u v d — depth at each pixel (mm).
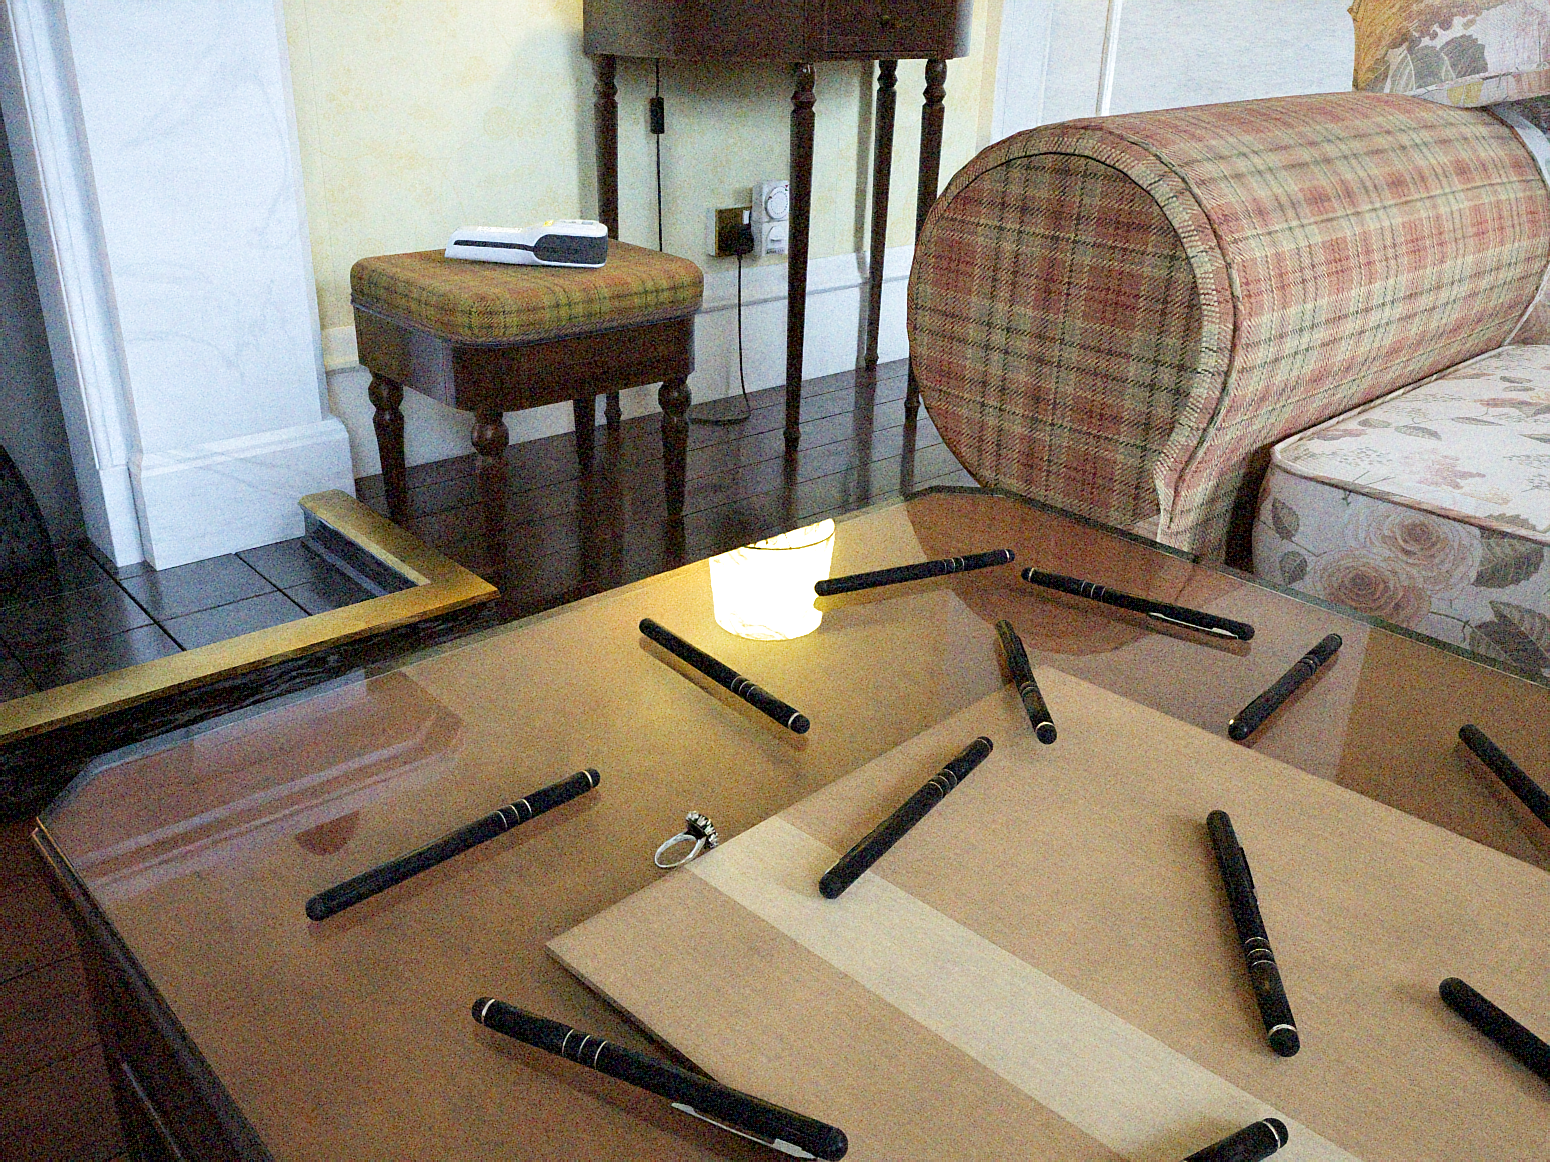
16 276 1694
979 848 504
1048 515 850
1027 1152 373
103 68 1539
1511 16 1239
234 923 468
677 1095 383
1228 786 548
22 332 1719
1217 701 632
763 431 2415
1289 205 981
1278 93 2946
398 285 1752
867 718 610
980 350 1066
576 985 444
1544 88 1252
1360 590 974
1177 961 448
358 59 1948
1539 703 638
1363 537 961
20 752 1267
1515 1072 405
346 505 1789
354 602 1685
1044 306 1010
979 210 1033
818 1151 365
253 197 1697
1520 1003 433
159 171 1614
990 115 2827
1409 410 1088
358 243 2038
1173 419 962
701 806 541
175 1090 491
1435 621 940
